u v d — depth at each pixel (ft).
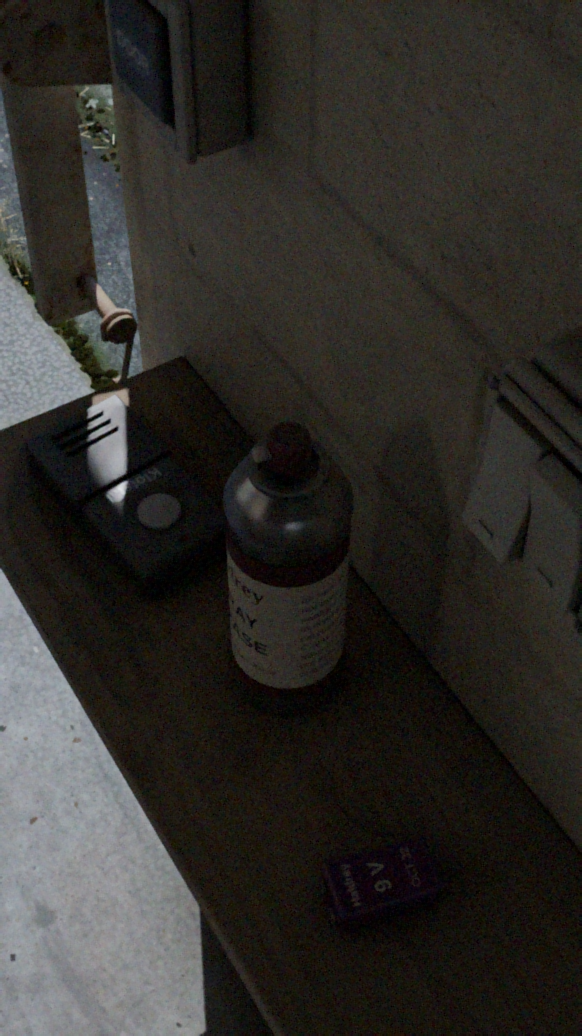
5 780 5.255
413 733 1.971
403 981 1.735
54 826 5.130
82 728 5.407
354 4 1.464
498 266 1.428
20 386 6.657
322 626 1.830
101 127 8.094
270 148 1.799
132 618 2.101
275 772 1.928
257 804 1.896
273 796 1.904
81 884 4.980
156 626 2.091
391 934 1.775
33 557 2.177
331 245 1.758
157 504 2.136
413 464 1.814
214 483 2.282
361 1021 1.701
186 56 1.681
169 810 1.889
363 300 1.742
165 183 2.202
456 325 1.558
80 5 2.334
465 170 1.407
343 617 1.891
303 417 2.094
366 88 1.515
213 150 1.811
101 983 4.743
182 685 2.022
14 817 5.153
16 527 2.217
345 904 1.743
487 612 1.802
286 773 1.927
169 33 1.679
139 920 4.892
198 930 4.869
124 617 2.102
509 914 1.794
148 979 4.753
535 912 1.796
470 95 1.344
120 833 5.113
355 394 1.886
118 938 4.848
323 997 1.721
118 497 2.157
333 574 1.754
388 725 1.980
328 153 1.660
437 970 1.744
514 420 1.232
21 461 2.312
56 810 5.173
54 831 5.117
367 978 1.737
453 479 1.728
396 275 1.636
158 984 4.742
